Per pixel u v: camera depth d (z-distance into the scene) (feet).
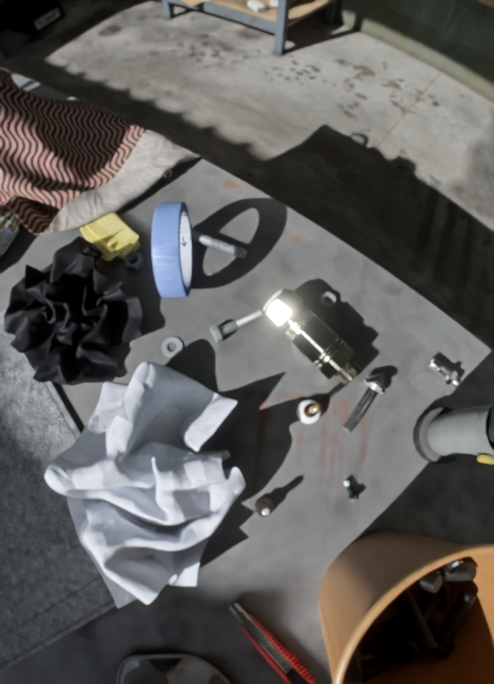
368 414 1.156
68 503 1.044
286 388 1.181
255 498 1.084
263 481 1.099
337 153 4.897
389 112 5.216
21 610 0.942
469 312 4.193
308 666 0.920
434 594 0.902
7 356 1.192
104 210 1.294
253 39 5.817
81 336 1.222
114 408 1.126
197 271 1.298
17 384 1.163
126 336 1.205
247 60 5.585
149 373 1.045
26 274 1.207
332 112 5.169
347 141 4.977
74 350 1.207
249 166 4.800
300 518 1.065
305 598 0.990
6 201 1.214
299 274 1.295
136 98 5.285
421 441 1.074
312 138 4.980
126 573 0.814
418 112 5.251
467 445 0.855
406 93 5.399
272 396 1.174
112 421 1.015
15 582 0.970
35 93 1.636
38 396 1.153
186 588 1.000
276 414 1.158
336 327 1.239
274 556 1.031
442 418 1.013
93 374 1.140
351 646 0.542
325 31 5.966
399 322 1.246
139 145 1.462
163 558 1.009
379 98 5.320
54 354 1.115
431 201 4.675
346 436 1.137
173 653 0.934
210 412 1.065
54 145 1.259
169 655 0.915
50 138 1.250
